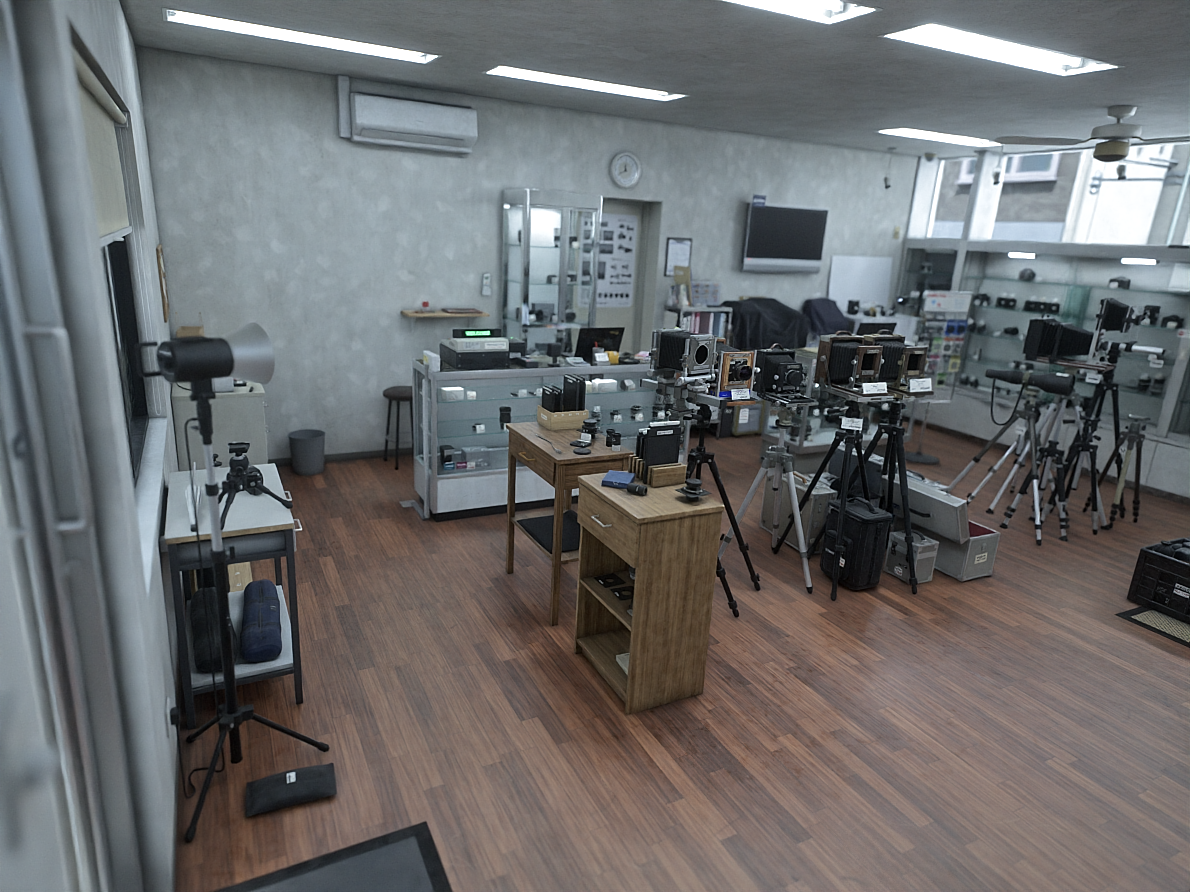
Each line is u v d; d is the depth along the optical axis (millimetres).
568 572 3906
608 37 3409
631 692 2767
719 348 3504
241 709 2343
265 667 2676
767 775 2522
